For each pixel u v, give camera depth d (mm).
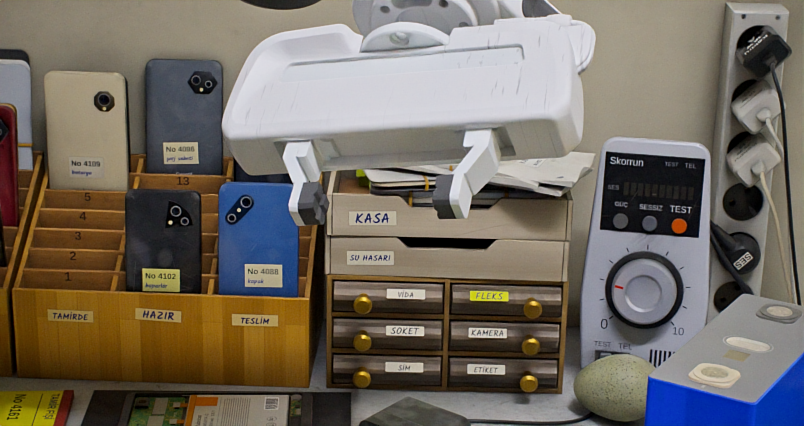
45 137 1524
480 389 1413
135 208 1387
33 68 1502
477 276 1375
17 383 1413
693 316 1402
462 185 788
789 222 1379
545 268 1370
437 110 812
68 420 1344
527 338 1365
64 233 1447
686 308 1403
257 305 1391
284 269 1394
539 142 804
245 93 865
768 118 1379
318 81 857
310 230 1459
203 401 1362
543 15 892
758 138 1431
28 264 1432
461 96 814
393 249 1371
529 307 1350
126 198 1386
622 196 1406
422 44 848
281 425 1321
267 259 1392
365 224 1362
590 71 1485
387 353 1403
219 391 1399
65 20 1486
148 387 1410
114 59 1497
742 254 1470
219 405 1355
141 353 1411
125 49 1493
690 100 1491
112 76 1451
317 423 1342
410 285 1382
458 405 1387
